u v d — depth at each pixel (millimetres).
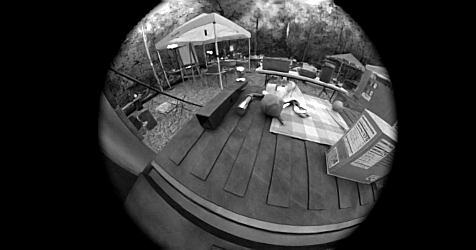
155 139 1172
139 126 1331
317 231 71
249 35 3105
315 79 1243
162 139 1186
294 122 260
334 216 79
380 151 53
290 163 168
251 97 342
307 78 1210
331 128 241
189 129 243
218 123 253
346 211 76
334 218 76
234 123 257
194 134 224
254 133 230
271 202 118
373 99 789
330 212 87
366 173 85
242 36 3326
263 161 177
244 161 174
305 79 1233
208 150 191
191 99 2210
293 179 147
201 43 3779
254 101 361
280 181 143
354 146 93
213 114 218
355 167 95
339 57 3662
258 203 120
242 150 193
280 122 251
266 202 119
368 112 73
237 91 340
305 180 142
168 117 1633
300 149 195
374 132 57
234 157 184
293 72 1474
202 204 116
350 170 105
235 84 369
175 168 155
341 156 118
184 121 1507
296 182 142
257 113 293
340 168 115
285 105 307
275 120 266
